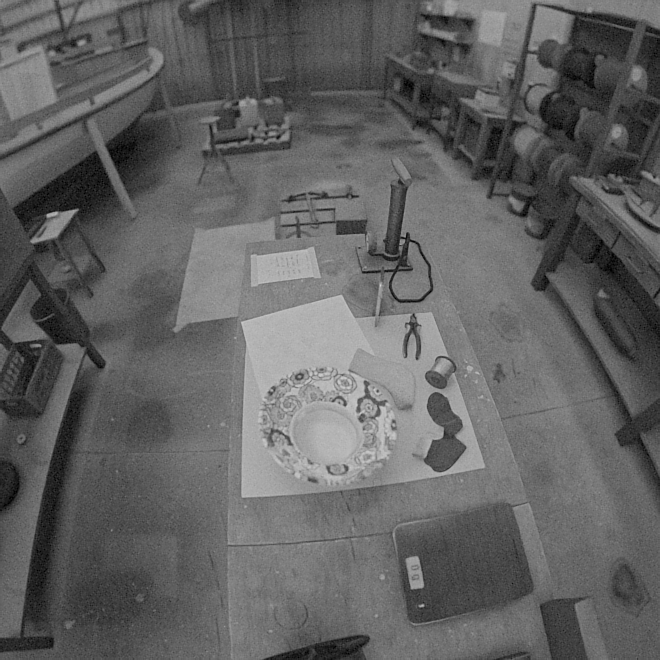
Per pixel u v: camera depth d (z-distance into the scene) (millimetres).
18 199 2165
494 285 2437
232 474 723
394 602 556
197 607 1187
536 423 1736
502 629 503
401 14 5163
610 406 1773
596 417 1734
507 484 697
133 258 2685
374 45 5662
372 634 517
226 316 2238
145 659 1012
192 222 2996
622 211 1539
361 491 702
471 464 731
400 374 885
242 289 1094
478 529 613
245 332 978
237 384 872
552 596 531
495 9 2890
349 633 520
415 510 673
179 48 5221
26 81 1909
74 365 1713
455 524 623
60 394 1589
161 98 5926
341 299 1060
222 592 1239
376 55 5828
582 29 1896
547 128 2679
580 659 376
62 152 2265
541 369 1962
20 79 1880
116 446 1651
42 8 3836
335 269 1150
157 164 3994
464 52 3849
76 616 1080
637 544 1249
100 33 4442
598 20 1648
